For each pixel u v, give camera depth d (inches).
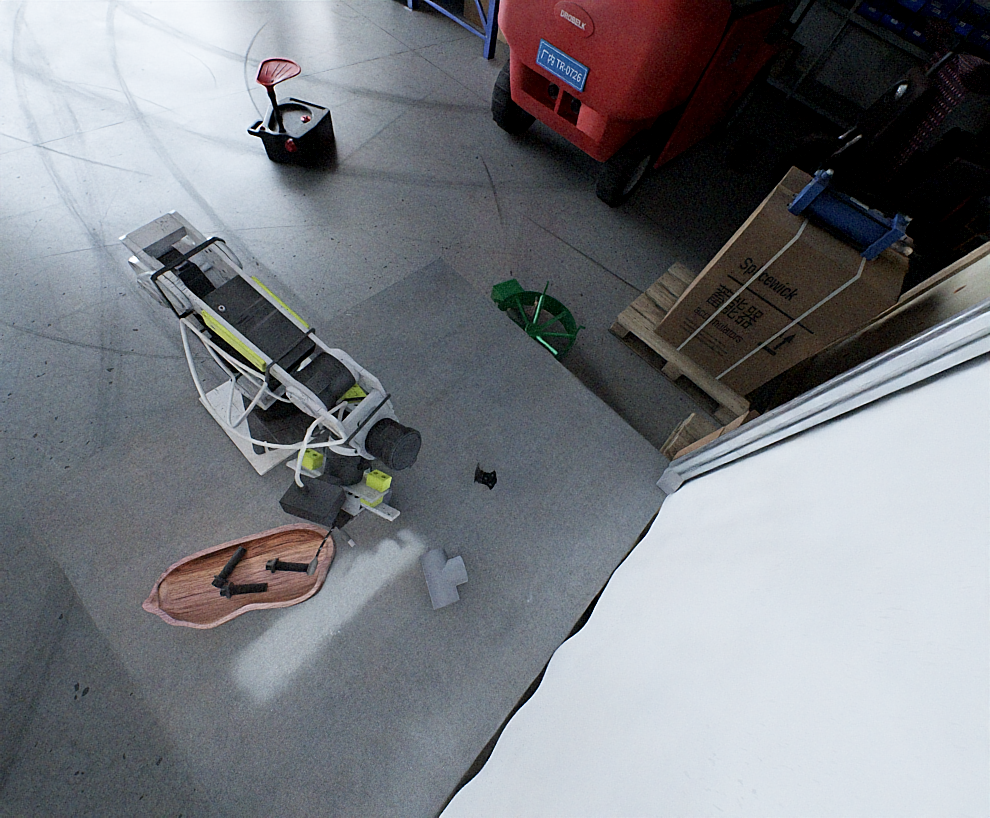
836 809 8.48
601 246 93.71
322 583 26.88
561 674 24.57
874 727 9.36
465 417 34.81
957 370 16.84
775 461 23.55
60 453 52.93
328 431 31.97
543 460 34.33
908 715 9.00
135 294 65.77
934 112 90.01
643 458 36.26
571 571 30.52
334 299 72.74
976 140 97.83
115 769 40.50
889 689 9.70
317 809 21.90
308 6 121.59
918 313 58.80
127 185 76.02
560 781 16.89
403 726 24.33
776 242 53.49
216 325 16.27
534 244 89.59
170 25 103.47
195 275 17.91
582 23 70.74
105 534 25.92
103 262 67.39
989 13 120.94
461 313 39.94
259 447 29.69
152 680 23.07
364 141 95.47
